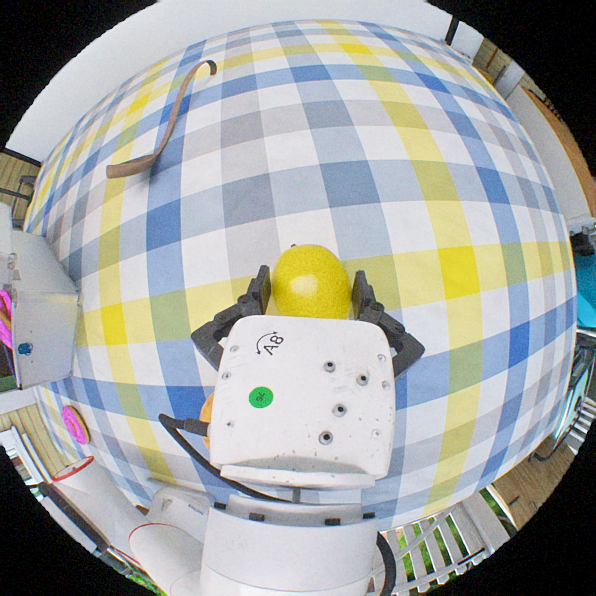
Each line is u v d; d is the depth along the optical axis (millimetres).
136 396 292
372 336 136
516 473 517
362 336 136
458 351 244
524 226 226
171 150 287
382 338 135
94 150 318
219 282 276
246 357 124
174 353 283
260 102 273
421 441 248
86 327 306
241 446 86
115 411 300
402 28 227
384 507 250
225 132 278
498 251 236
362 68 254
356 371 115
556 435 330
